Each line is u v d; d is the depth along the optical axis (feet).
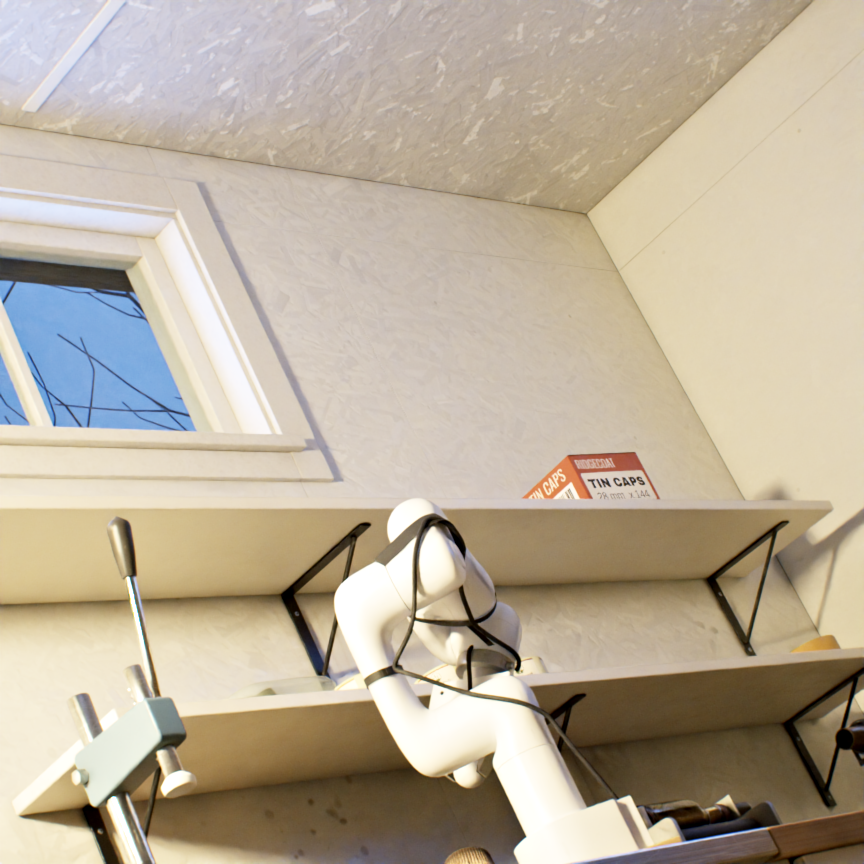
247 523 10.645
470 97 14.218
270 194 13.744
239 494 11.862
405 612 9.230
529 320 14.818
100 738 8.481
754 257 15.219
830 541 14.759
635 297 15.894
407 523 9.351
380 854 10.926
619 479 13.064
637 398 15.114
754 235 15.223
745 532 13.824
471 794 11.620
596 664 13.003
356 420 12.922
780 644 14.417
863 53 14.680
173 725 8.326
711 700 12.714
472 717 9.015
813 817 13.490
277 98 13.342
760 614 14.478
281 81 13.209
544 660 12.706
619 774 12.522
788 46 15.075
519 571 12.755
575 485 12.877
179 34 12.417
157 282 12.808
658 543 13.330
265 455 12.132
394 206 14.586
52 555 10.069
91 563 10.310
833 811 13.666
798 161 14.999
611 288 15.792
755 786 13.296
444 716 9.061
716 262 15.430
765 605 14.583
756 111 15.237
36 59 12.087
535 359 14.575
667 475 14.768
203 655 10.963
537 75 14.323
